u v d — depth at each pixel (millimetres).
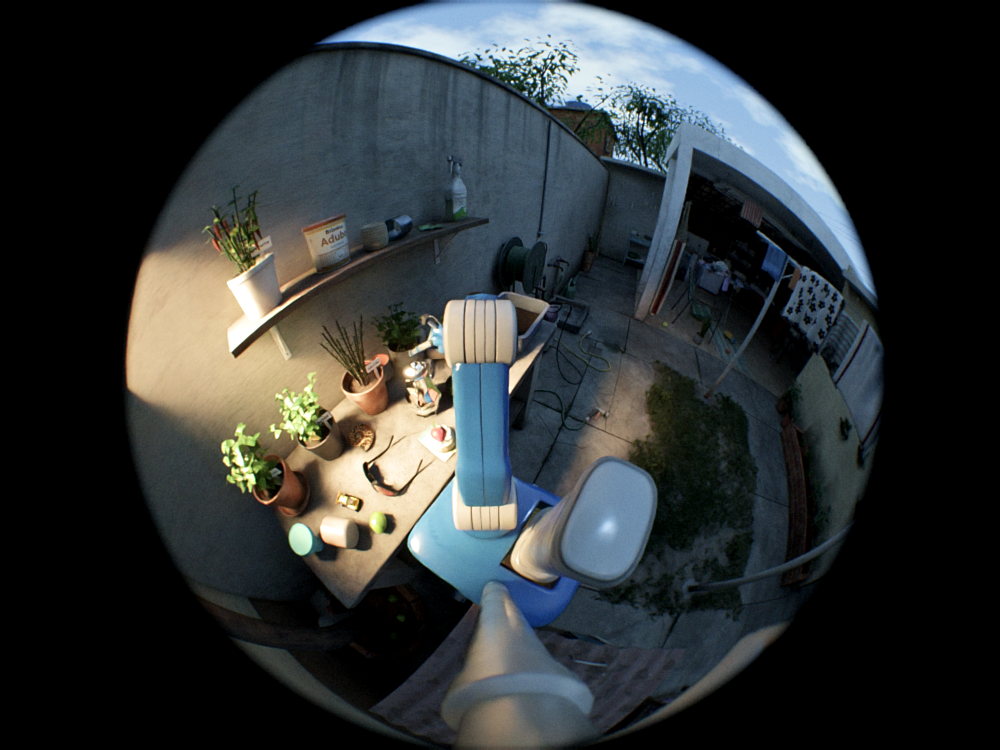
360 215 532
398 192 599
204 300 202
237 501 351
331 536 385
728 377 2225
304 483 520
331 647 186
